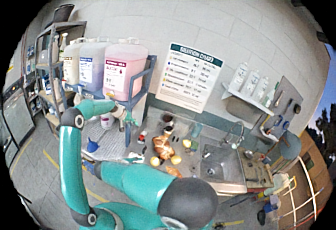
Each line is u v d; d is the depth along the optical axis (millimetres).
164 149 808
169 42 744
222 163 1177
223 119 1052
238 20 526
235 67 765
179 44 738
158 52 800
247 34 577
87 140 827
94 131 930
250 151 1119
